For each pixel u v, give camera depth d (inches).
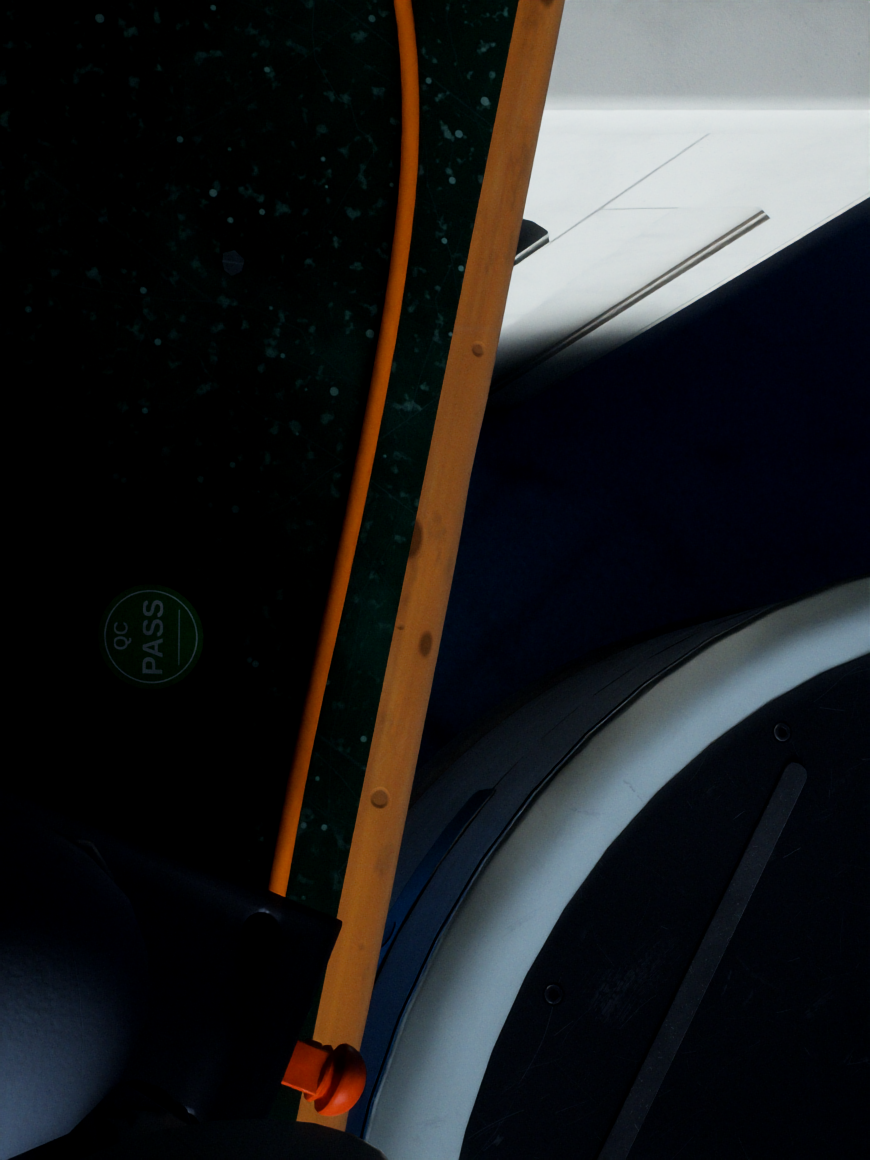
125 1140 5.63
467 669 39.88
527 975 28.45
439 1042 28.04
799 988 29.84
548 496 41.00
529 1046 28.30
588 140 24.48
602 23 22.76
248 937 9.08
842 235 44.27
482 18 10.92
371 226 10.53
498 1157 27.92
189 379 10.08
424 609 10.35
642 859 29.28
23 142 9.96
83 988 4.65
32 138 9.98
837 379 43.70
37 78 10.04
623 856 29.19
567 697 34.11
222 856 9.80
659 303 33.40
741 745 30.08
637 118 22.96
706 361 42.68
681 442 42.20
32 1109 4.64
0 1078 4.55
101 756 9.67
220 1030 8.44
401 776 10.20
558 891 28.81
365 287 10.47
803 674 30.64
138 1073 8.31
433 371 10.53
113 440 9.91
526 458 40.95
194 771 9.81
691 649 31.50
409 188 10.53
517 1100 28.13
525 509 40.79
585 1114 28.44
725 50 23.26
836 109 23.74
